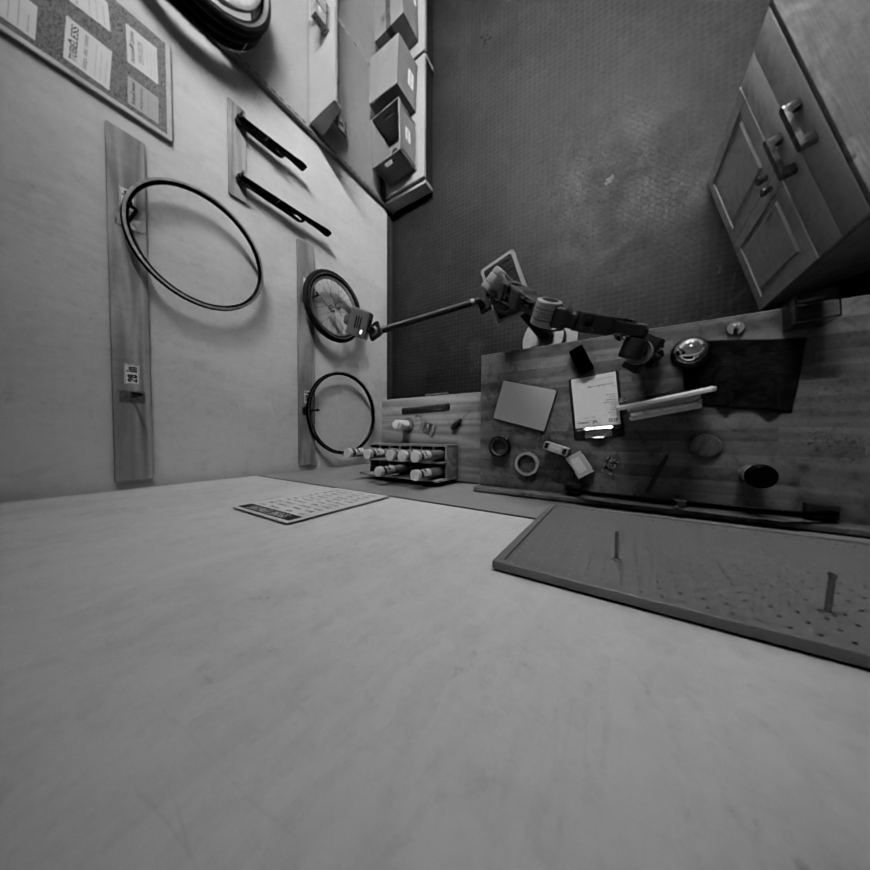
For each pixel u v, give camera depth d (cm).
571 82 190.6
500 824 18.5
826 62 84.6
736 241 147.0
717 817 18.9
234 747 23.0
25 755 22.4
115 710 26.1
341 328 228.0
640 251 172.8
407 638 35.5
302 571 52.8
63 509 95.2
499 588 47.3
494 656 32.7
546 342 192.1
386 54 223.5
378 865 16.8
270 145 173.6
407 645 34.3
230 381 164.1
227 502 106.2
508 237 215.6
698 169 158.1
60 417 114.6
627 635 36.3
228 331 162.7
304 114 194.5
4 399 104.1
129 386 129.0
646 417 90.9
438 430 160.6
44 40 108.5
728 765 21.9
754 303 147.8
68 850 17.3
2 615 39.6
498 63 216.6
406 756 22.4
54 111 111.9
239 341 167.5
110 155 122.8
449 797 19.9
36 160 108.7
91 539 68.2
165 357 140.5
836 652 31.8
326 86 186.7
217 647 33.8
